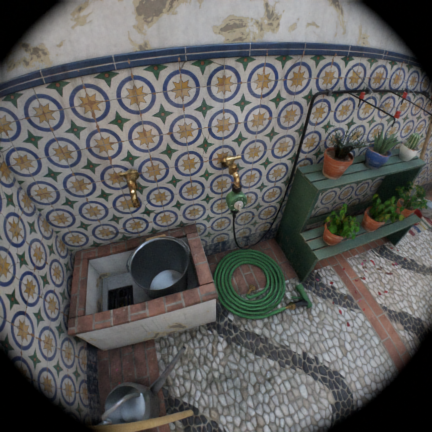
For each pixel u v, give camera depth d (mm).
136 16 506
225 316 1114
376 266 1277
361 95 737
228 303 1147
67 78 546
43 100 566
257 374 922
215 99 719
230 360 969
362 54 725
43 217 831
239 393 871
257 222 1277
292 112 835
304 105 828
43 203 789
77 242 977
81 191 807
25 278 635
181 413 709
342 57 725
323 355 960
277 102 789
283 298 1171
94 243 1013
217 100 723
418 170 1117
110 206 895
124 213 942
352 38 686
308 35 650
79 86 575
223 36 598
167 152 803
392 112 980
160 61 590
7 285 543
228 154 887
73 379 715
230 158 817
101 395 854
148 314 806
